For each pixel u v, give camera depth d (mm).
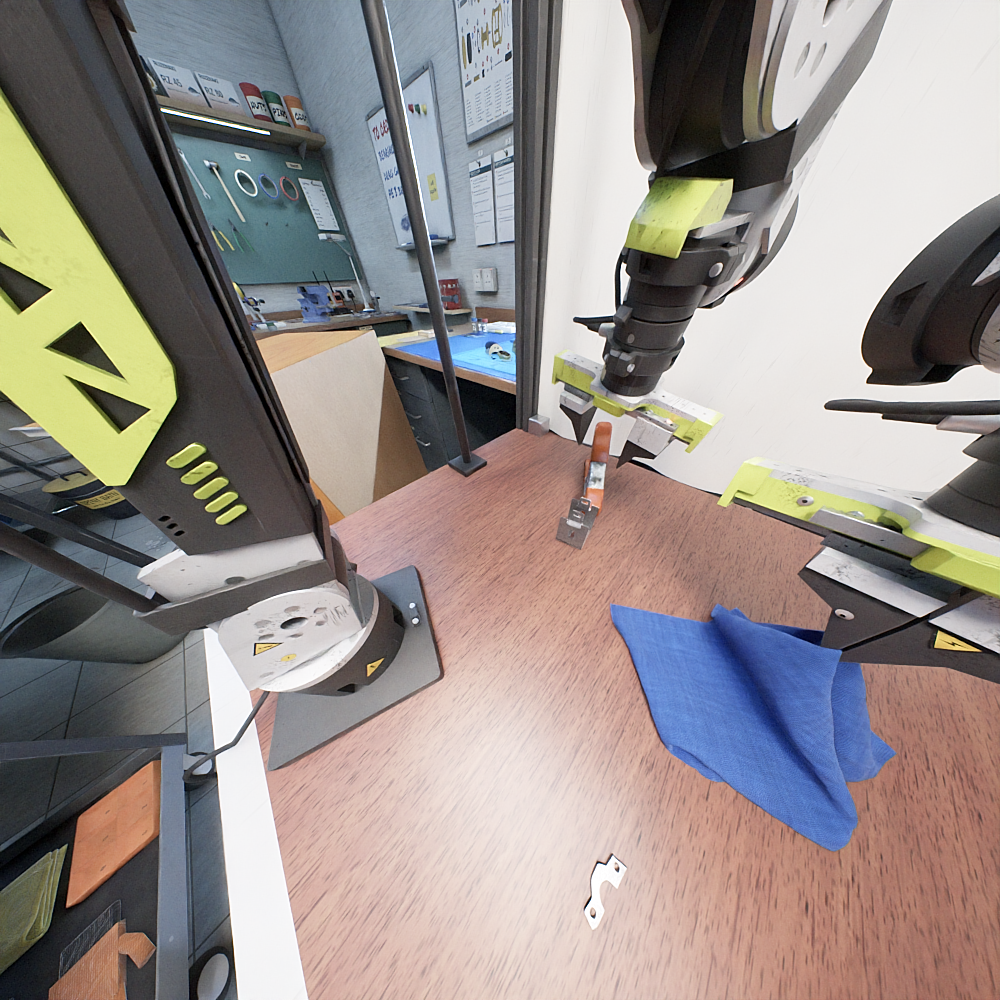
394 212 1399
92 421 57
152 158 64
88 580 73
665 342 177
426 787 176
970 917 136
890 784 171
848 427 268
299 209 1585
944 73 154
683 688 201
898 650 113
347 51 1090
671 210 128
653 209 133
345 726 190
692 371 333
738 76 100
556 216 334
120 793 565
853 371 244
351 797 174
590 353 403
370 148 1286
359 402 798
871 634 119
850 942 132
